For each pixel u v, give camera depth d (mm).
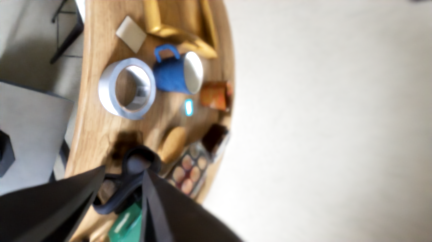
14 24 1184
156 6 206
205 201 158
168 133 239
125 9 257
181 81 167
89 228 280
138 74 240
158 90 253
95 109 274
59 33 1144
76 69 1139
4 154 448
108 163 273
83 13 497
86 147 278
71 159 294
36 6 1157
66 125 432
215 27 199
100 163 275
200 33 213
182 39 206
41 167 445
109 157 272
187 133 240
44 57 1166
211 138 192
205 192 173
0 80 1068
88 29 277
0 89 452
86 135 278
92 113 275
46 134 440
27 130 446
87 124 277
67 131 1162
